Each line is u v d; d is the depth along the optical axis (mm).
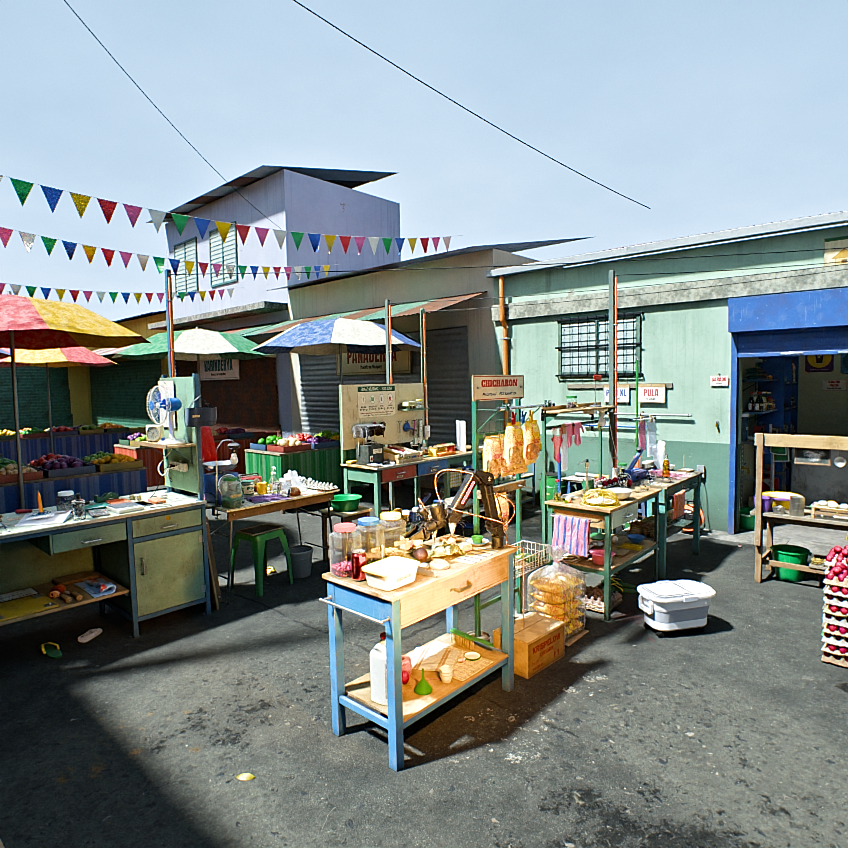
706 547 5334
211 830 2020
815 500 6622
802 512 4166
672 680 2991
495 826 2024
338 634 2554
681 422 6098
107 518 3462
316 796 2192
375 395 5735
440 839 1969
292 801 2166
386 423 5861
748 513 5854
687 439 6068
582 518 3857
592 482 4296
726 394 5784
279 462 7034
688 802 2109
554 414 3924
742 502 6171
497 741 2518
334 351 8619
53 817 2076
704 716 2657
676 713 2690
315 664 3255
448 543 2800
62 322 4506
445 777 2290
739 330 5485
